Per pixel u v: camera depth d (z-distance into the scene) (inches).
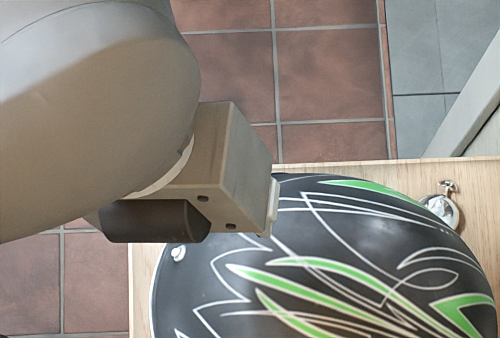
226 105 21.98
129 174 16.10
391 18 81.87
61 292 76.52
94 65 14.37
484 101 46.72
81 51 14.27
